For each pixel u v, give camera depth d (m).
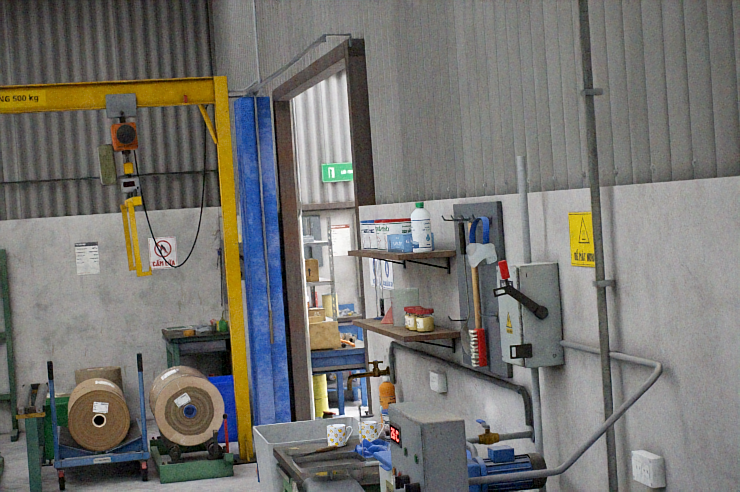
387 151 6.360
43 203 12.639
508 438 4.280
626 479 3.594
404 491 3.249
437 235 5.276
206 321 12.958
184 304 12.911
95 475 10.163
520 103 4.481
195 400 9.935
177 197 12.887
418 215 5.031
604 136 3.788
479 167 4.959
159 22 12.855
